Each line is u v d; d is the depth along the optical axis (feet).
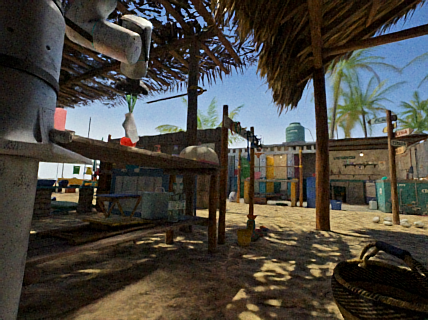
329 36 9.768
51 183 10.886
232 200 23.656
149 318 2.947
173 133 18.211
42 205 10.552
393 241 7.833
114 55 2.207
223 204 6.970
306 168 33.457
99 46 2.158
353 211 17.873
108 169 13.904
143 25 2.295
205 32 8.615
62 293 3.506
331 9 8.480
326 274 4.624
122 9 7.899
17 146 0.879
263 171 30.736
